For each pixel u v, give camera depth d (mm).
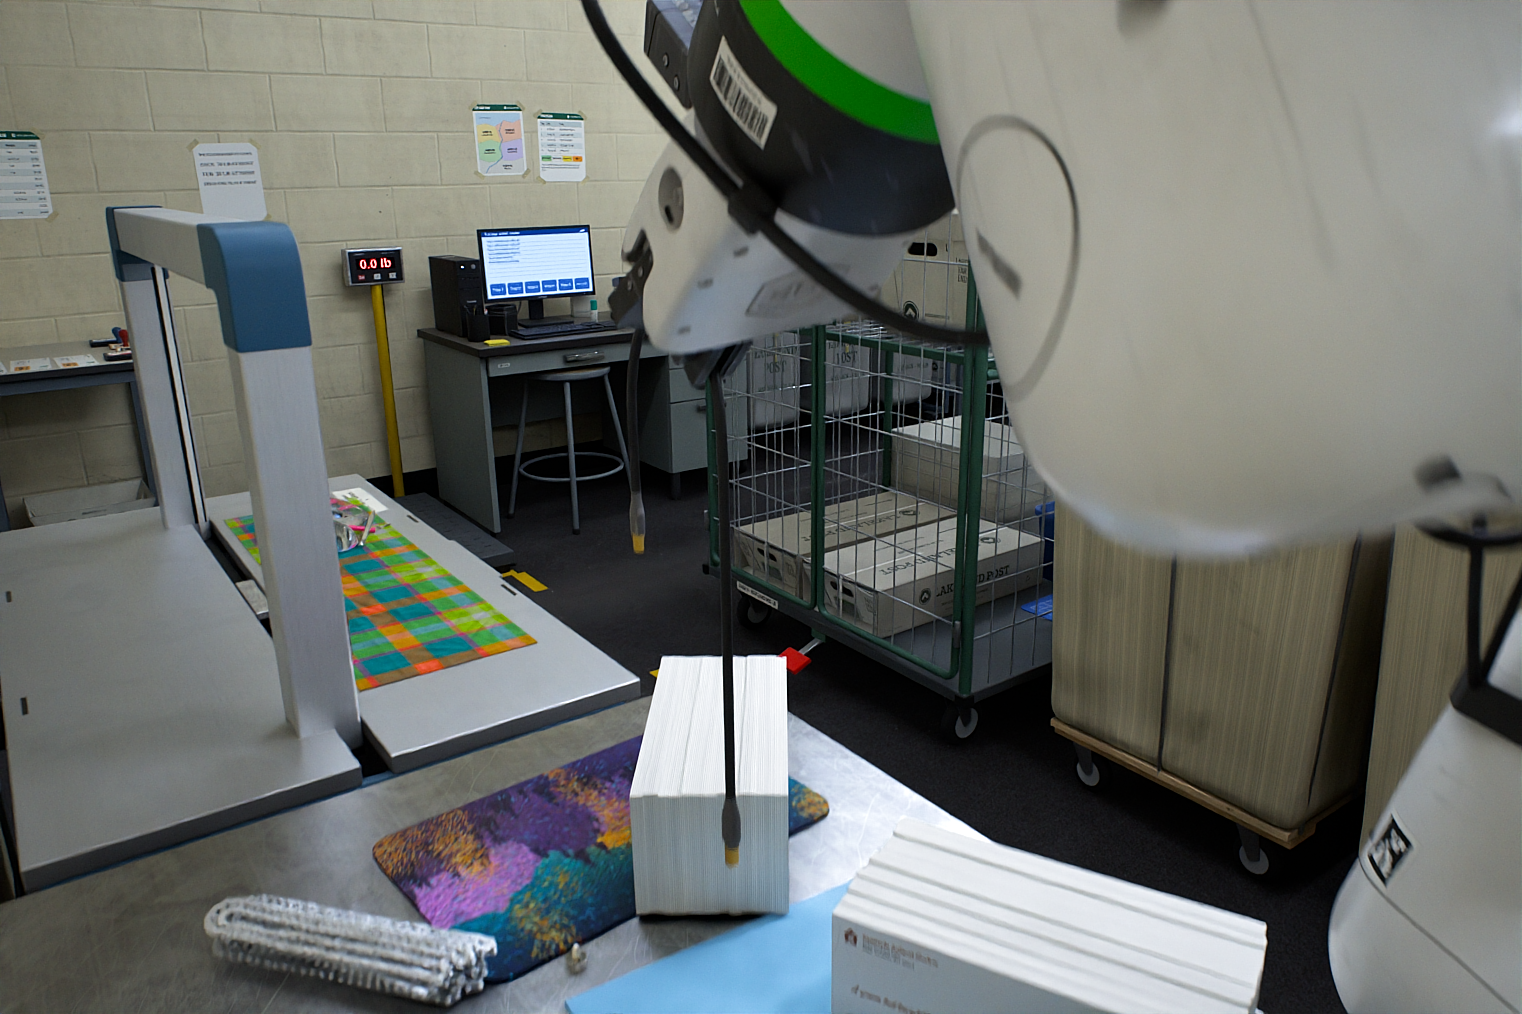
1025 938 657
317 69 4049
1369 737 2085
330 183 4170
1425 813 483
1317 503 150
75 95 3636
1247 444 143
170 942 824
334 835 956
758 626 3330
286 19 3949
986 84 170
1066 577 2307
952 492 3430
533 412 4740
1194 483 150
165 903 868
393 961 775
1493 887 450
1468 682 473
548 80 4573
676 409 4471
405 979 763
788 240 306
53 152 3638
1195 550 165
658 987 769
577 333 4204
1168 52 143
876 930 670
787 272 384
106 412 3911
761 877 834
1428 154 129
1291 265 134
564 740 1111
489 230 4288
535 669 1269
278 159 4044
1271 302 135
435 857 919
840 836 947
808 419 5835
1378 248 131
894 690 2938
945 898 692
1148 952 644
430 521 4131
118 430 3947
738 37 285
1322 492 148
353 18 4079
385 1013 753
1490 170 129
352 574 1569
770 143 300
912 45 249
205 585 1537
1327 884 2128
